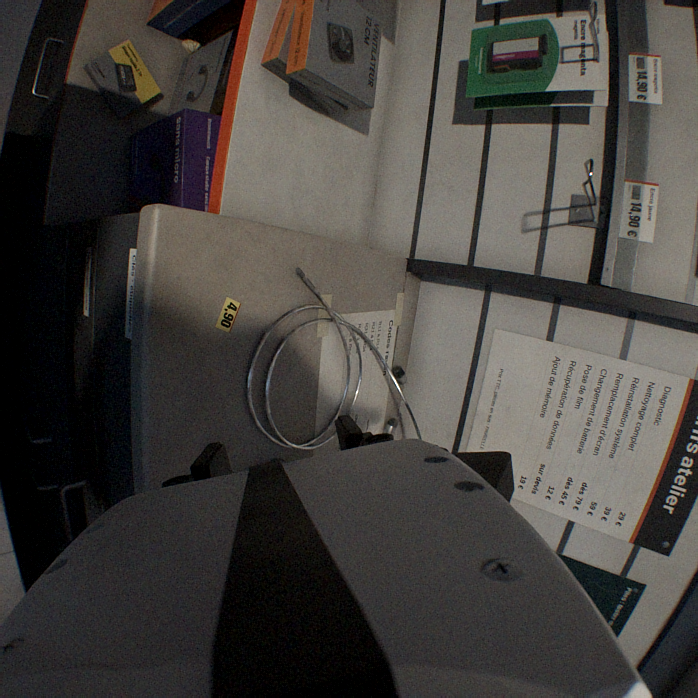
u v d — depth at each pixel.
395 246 0.571
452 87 0.485
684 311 0.316
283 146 0.430
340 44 0.374
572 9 0.360
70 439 0.488
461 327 0.519
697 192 0.319
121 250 0.314
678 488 0.354
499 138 0.456
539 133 0.423
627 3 0.299
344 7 0.361
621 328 0.392
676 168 0.329
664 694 0.339
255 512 0.053
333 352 0.434
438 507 0.063
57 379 0.509
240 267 0.314
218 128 0.528
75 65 0.487
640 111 0.324
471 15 0.447
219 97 0.534
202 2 0.488
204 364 0.309
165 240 0.258
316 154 0.472
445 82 0.490
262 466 0.109
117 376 0.336
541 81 0.350
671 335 0.356
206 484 0.101
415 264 0.508
